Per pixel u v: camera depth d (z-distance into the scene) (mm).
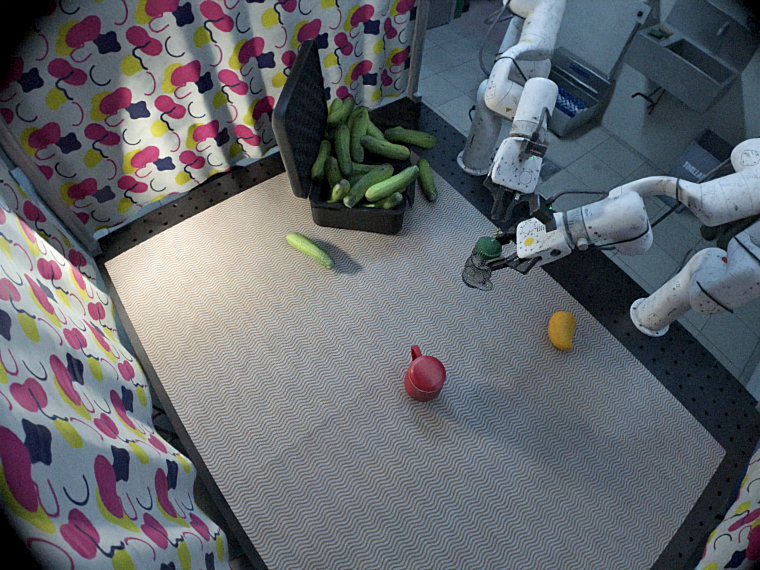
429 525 821
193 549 597
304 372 966
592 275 1188
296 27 1062
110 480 509
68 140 865
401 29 1303
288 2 987
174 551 530
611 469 906
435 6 3304
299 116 994
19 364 451
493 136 1234
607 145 2858
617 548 817
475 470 886
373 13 1182
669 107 2505
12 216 645
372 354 1003
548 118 802
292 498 825
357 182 1084
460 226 1238
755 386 1735
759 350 2085
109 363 760
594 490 879
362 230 1180
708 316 2171
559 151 2761
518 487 873
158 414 1165
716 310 838
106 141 953
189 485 789
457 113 2870
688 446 944
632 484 890
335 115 1168
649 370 1045
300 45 1115
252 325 1015
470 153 1308
